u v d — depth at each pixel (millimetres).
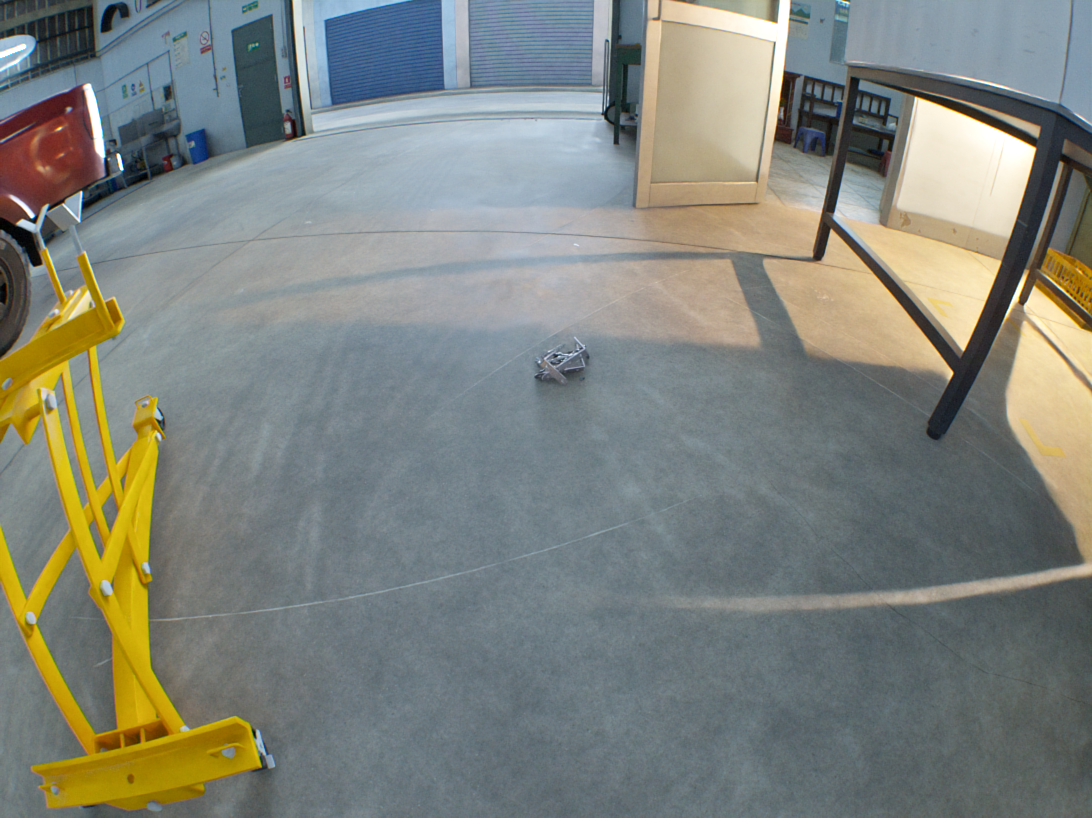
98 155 1702
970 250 2356
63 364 479
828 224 1690
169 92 4891
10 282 1267
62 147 1386
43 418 360
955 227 2293
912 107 1926
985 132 1867
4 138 927
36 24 2276
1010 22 505
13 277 1279
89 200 5245
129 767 315
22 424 339
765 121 2117
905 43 933
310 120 5571
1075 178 1798
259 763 396
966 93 750
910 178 2187
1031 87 519
